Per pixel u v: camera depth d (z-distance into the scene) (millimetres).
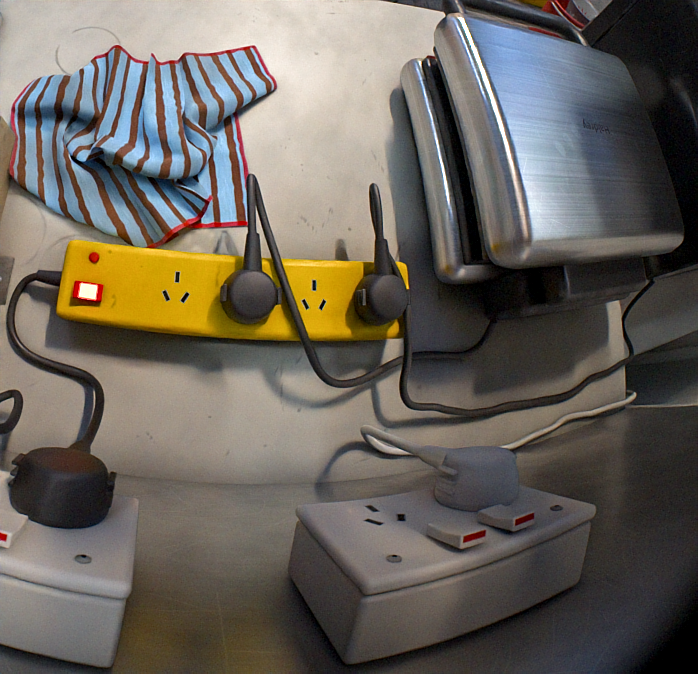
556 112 215
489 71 238
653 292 246
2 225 342
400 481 194
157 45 420
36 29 446
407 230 304
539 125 212
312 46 406
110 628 65
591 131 203
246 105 378
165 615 87
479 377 232
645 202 165
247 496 204
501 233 197
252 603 91
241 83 377
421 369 247
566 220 177
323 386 255
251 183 287
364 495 183
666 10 194
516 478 83
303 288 262
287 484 221
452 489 96
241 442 243
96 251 290
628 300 256
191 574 115
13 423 189
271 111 372
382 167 335
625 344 232
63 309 271
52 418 263
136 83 397
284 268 271
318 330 247
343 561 78
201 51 412
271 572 112
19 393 241
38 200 350
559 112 215
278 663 56
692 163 166
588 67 231
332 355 266
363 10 427
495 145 217
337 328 245
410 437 222
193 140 345
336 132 356
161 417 259
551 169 196
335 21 421
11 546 85
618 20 274
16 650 61
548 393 205
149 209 322
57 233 335
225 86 374
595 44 317
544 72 233
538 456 159
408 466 210
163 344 286
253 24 425
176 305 267
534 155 202
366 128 355
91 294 270
